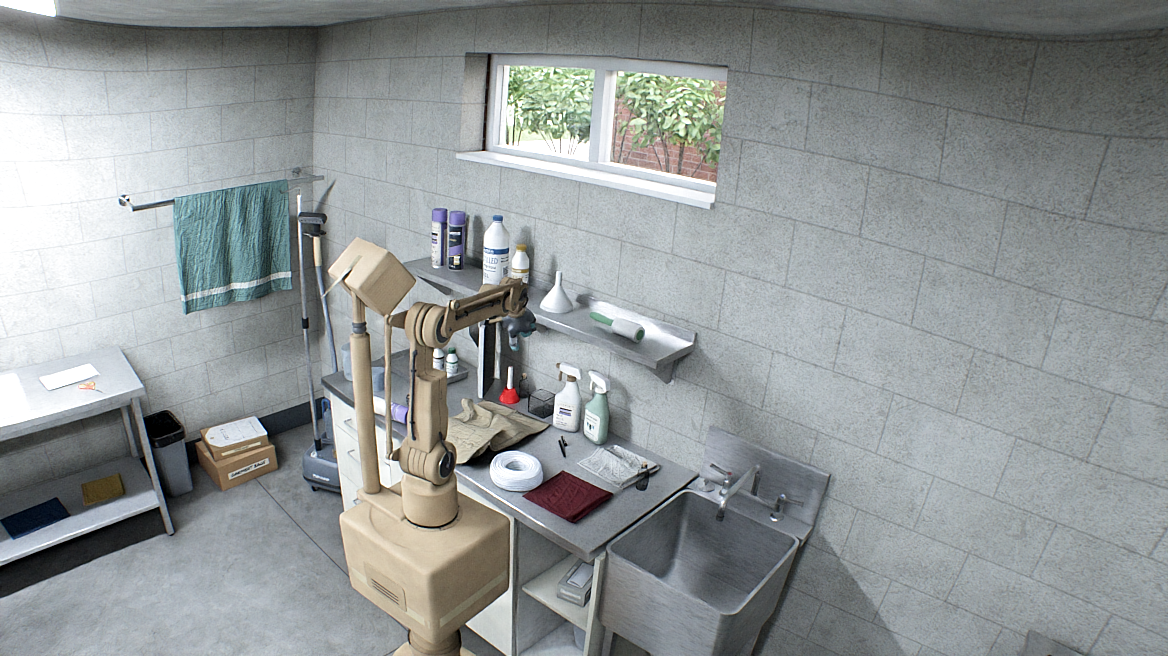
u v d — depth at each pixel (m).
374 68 3.004
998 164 1.421
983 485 1.616
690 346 2.168
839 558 1.987
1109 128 1.233
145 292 2.976
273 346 3.725
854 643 1.999
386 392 1.607
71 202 2.552
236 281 3.114
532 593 2.206
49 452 2.744
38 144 2.393
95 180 2.609
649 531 2.072
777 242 1.913
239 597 2.546
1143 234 1.236
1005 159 1.405
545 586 2.245
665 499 2.141
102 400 2.382
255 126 3.217
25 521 2.459
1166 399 1.273
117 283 2.836
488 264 2.509
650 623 1.826
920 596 1.805
